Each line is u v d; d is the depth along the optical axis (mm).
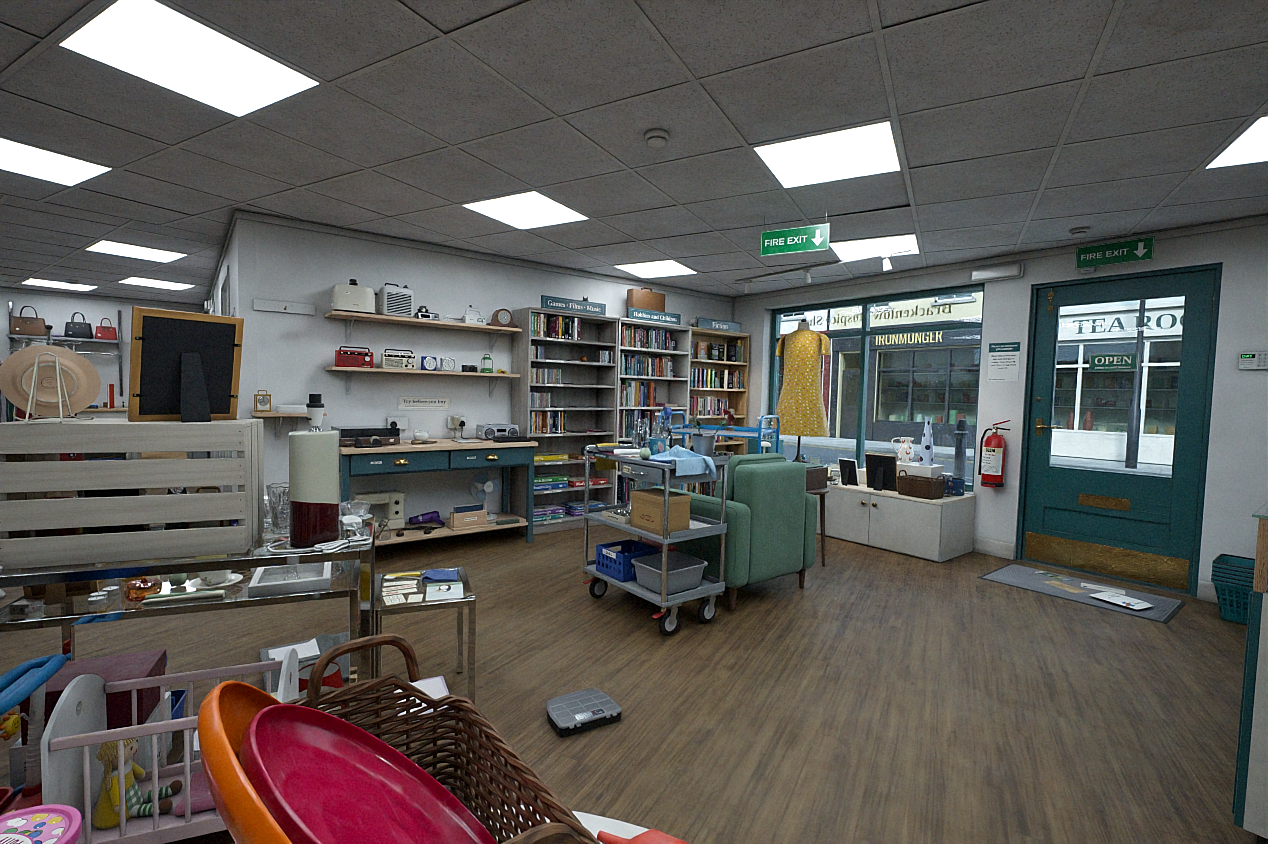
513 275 4860
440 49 1894
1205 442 3545
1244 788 1500
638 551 3309
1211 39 1748
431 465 3999
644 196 3256
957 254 4379
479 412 4743
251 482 1478
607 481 5297
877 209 3415
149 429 1330
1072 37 1753
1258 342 3347
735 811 1647
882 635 2899
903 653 2699
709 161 2749
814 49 1842
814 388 5267
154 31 1826
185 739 1421
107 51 1943
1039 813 1667
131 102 2295
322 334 4003
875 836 1565
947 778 1813
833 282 5511
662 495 2861
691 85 2080
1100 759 1927
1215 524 3498
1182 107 2145
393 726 599
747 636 2849
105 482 1306
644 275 5416
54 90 2219
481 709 2143
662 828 1576
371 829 458
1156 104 2127
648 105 2228
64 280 6408
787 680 2416
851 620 3085
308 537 1467
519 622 2957
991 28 1717
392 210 3621
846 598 3423
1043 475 4237
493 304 4764
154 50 1931
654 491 2973
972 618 3153
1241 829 1622
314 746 515
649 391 5492
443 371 4297
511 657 2567
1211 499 3510
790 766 1854
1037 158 2631
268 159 2844
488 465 4260
